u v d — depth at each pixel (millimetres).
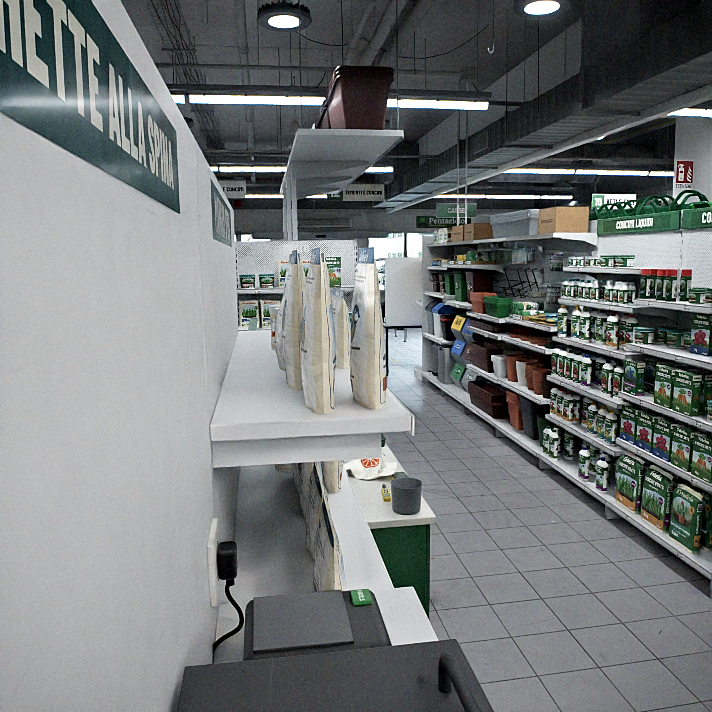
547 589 3437
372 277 896
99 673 269
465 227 7488
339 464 1536
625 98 5069
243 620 815
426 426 6856
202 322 812
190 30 6756
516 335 6008
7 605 178
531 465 5514
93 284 288
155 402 442
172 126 574
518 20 6590
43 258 221
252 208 16593
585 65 5433
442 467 5502
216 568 771
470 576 3603
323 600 685
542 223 5422
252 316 4994
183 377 601
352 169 5689
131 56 390
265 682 462
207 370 859
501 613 3212
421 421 7069
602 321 4619
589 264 4815
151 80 464
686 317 4106
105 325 308
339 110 4348
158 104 493
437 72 5782
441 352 8406
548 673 2727
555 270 5694
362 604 680
